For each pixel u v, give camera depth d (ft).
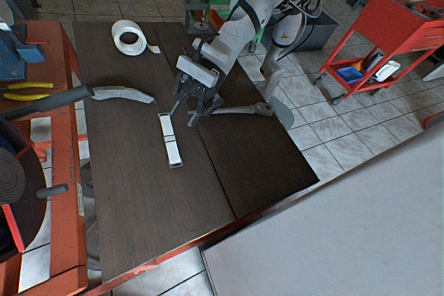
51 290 1.009
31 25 2.020
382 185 0.360
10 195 0.854
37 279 2.687
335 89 6.611
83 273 1.110
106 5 6.578
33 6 5.718
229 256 1.570
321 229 0.534
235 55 1.493
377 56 6.038
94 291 2.642
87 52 1.976
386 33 4.447
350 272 0.482
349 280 0.492
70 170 1.341
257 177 1.583
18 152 1.105
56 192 1.088
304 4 2.229
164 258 2.784
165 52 2.229
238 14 1.498
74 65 2.452
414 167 0.311
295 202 0.616
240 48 1.496
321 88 6.476
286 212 0.668
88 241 2.842
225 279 1.961
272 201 1.495
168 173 1.452
